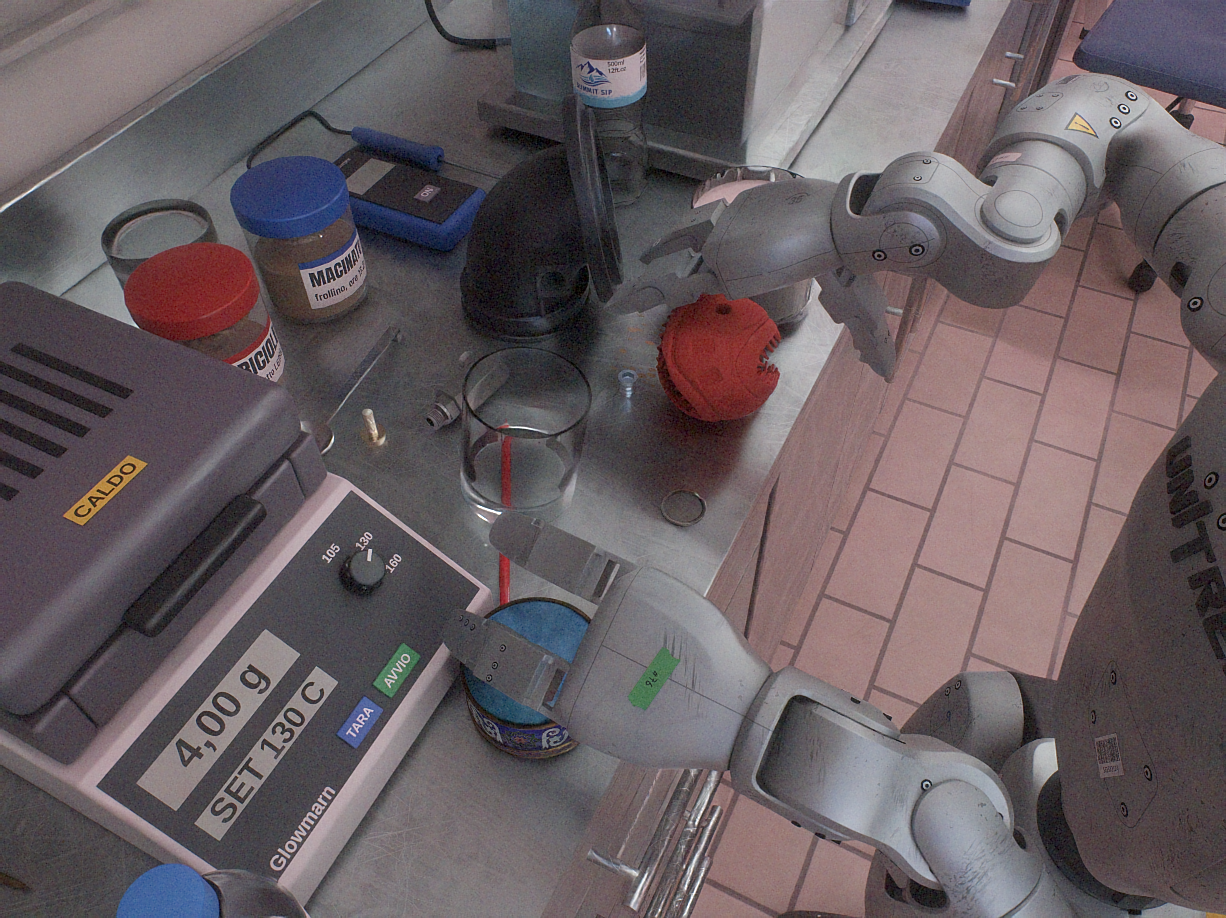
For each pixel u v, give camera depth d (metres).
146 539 0.436
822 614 1.634
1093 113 0.568
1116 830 0.500
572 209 0.681
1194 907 0.474
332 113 0.978
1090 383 1.984
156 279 0.649
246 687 0.483
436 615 0.543
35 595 0.409
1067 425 1.909
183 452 0.461
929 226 0.522
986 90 1.446
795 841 1.390
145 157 0.824
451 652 0.506
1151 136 0.561
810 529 1.260
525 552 0.497
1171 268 0.524
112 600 0.427
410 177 0.852
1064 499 1.790
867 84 1.008
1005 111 1.978
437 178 0.851
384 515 0.553
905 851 0.404
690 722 0.425
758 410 0.707
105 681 0.440
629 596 0.448
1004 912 0.397
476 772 0.531
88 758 0.444
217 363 0.503
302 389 0.724
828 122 0.961
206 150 0.881
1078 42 2.922
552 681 0.465
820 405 0.927
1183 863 0.451
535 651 0.467
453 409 0.686
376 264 0.820
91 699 0.436
